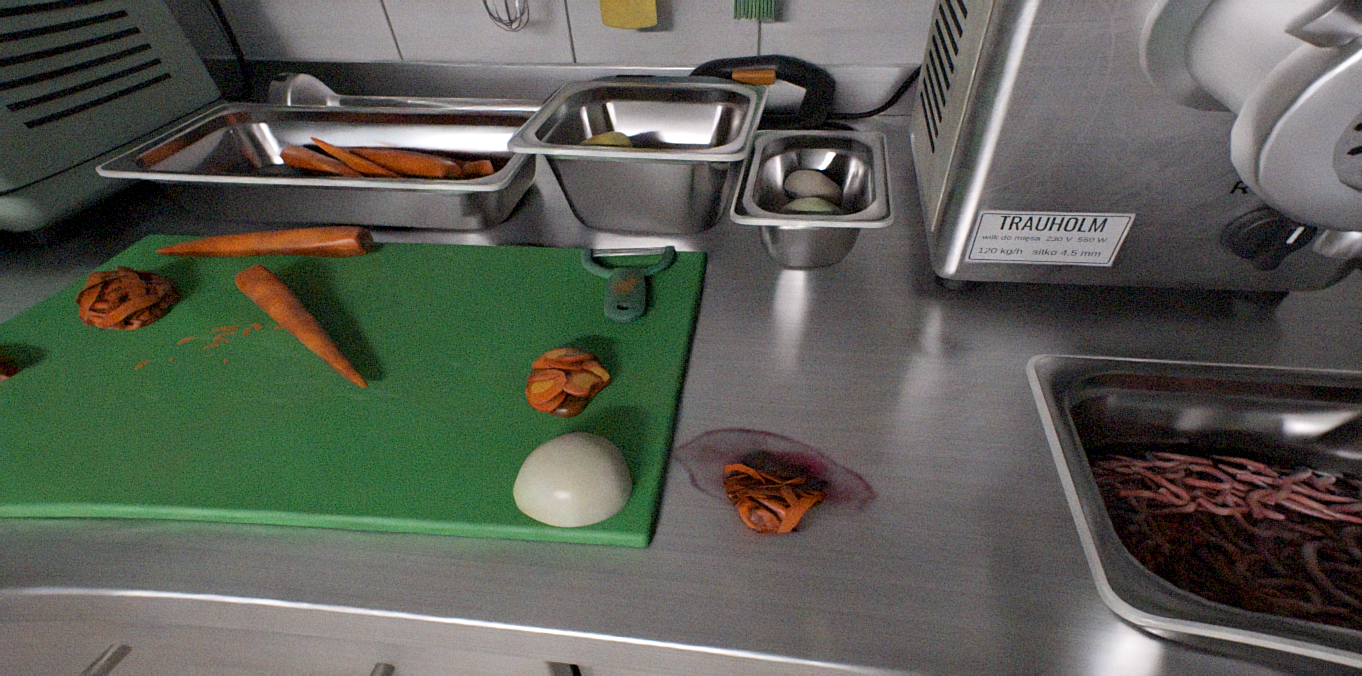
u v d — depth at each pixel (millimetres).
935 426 430
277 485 398
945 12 559
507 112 710
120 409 454
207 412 448
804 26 791
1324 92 262
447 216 629
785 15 786
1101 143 431
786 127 719
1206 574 328
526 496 369
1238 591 319
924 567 355
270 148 761
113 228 671
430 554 372
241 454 418
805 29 793
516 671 411
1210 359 469
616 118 679
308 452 417
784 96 823
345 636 374
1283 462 391
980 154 447
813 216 520
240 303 544
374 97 803
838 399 452
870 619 334
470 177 685
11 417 453
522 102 775
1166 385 376
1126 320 505
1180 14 365
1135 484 368
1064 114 421
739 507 376
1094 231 472
